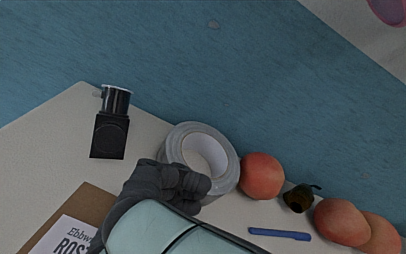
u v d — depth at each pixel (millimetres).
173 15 201
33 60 277
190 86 263
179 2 192
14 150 179
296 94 245
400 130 260
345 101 241
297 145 312
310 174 364
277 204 315
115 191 198
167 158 202
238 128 307
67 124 221
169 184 87
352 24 183
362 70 211
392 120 251
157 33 218
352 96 235
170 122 323
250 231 244
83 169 196
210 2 188
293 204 303
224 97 267
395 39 187
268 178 244
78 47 249
